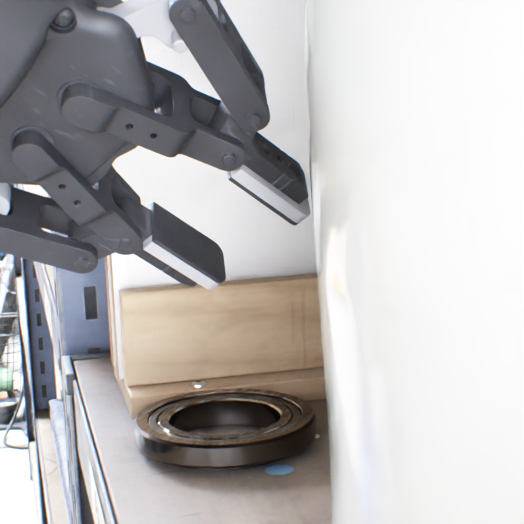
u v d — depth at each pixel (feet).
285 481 1.623
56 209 1.492
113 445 1.792
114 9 1.282
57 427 5.305
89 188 1.379
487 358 0.912
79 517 2.216
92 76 1.285
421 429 0.986
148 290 1.939
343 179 1.033
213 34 1.258
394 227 0.967
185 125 1.336
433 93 0.904
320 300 1.170
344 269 1.059
